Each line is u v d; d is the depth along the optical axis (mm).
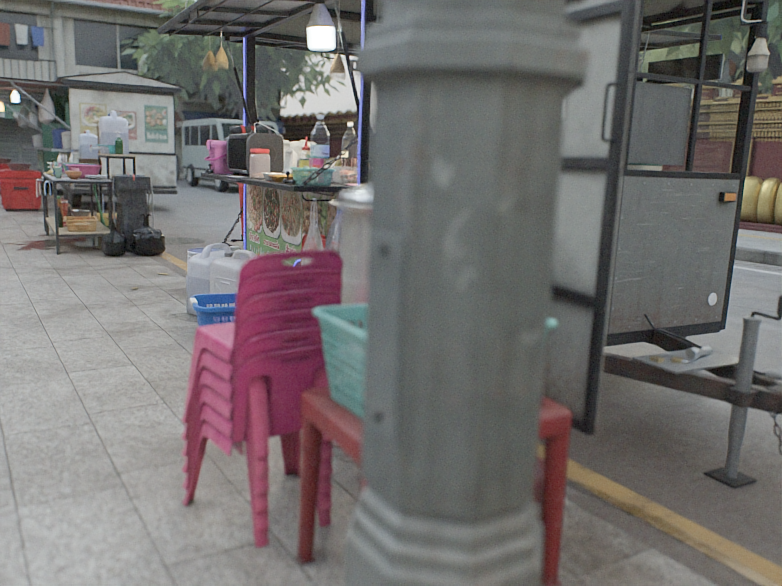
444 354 1049
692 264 3229
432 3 973
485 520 1116
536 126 1006
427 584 1100
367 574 1166
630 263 3035
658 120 2995
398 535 1119
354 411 1594
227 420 1878
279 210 4219
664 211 3075
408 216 1028
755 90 3209
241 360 1793
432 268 1030
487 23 939
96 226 7485
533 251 1047
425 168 1006
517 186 1008
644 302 3123
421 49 951
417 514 1117
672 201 3087
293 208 4014
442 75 969
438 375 1057
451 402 1060
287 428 1929
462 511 1087
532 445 1123
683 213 3136
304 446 1750
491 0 955
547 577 1756
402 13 1022
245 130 4317
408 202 1025
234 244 5281
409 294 1045
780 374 2416
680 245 3166
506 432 1087
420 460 1089
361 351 1503
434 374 1058
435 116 990
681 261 3189
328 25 3197
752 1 3123
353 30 4948
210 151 4463
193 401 2015
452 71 959
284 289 1806
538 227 1044
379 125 1079
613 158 1813
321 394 1729
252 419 1831
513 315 1050
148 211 7387
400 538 1120
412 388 1070
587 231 1950
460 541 1096
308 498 1777
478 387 1046
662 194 3049
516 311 1052
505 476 1104
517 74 955
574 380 2030
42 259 6504
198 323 3937
